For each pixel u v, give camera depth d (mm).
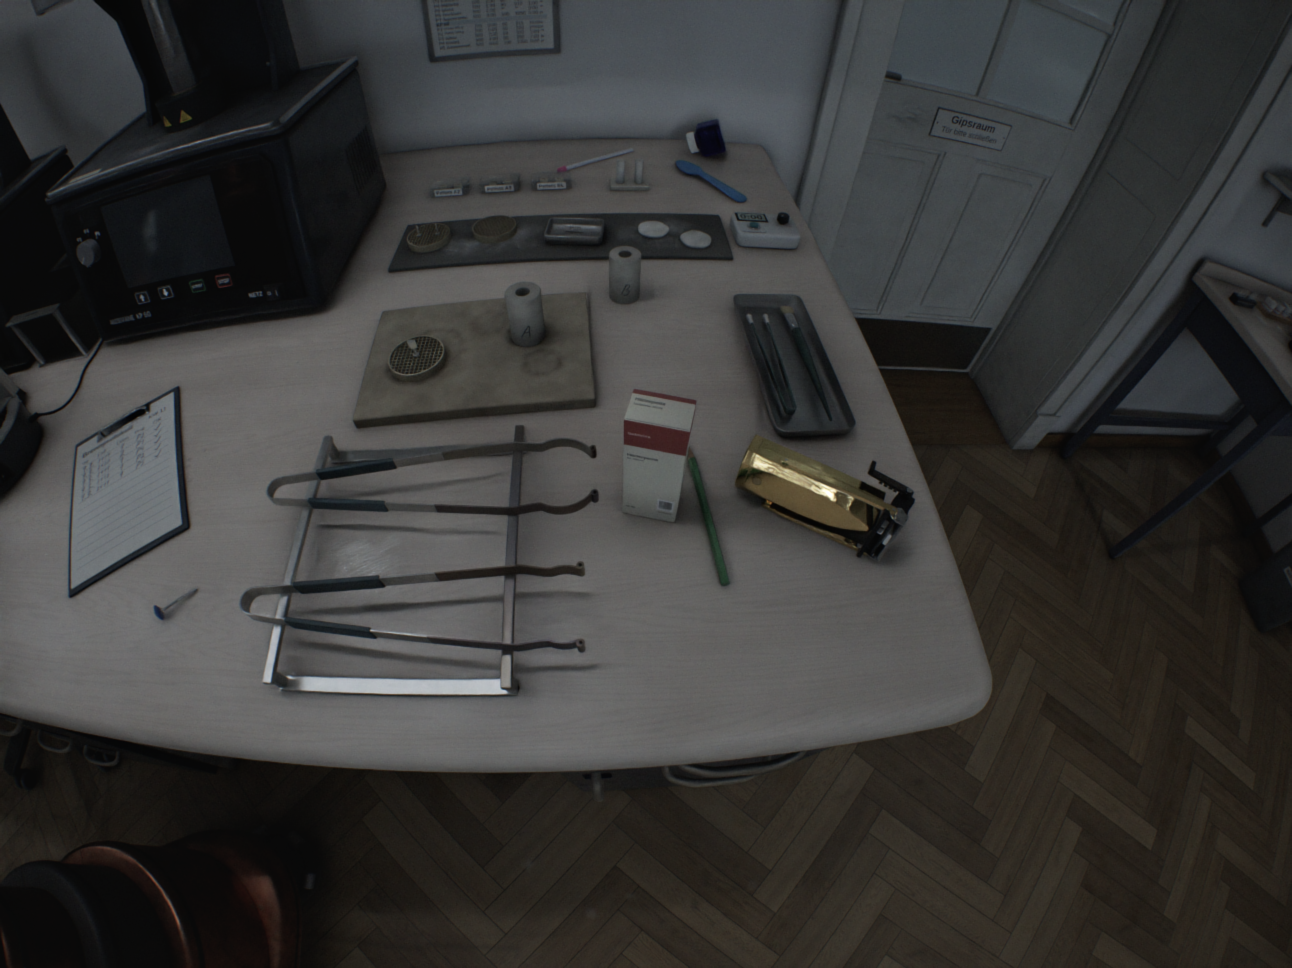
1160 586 1510
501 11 684
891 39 732
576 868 1068
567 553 445
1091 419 1630
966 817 1137
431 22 680
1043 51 984
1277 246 1003
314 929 925
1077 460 1799
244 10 450
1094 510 1674
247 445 488
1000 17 930
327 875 999
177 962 510
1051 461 1785
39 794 936
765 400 538
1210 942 856
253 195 481
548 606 419
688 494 482
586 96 830
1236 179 862
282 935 737
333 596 410
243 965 624
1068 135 1159
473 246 672
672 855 1095
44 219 525
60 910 407
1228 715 1241
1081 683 1326
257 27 474
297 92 507
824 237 1089
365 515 453
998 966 925
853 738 386
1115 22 871
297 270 550
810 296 652
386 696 371
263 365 551
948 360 1942
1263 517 1541
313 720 355
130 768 1045
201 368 547
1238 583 1520
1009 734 1252
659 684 390
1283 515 1483
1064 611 1454
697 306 626
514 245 674
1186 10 730
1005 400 1807
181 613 387
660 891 1049
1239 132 744
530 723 369
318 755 348
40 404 511
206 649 374
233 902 697
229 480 464
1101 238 1255
